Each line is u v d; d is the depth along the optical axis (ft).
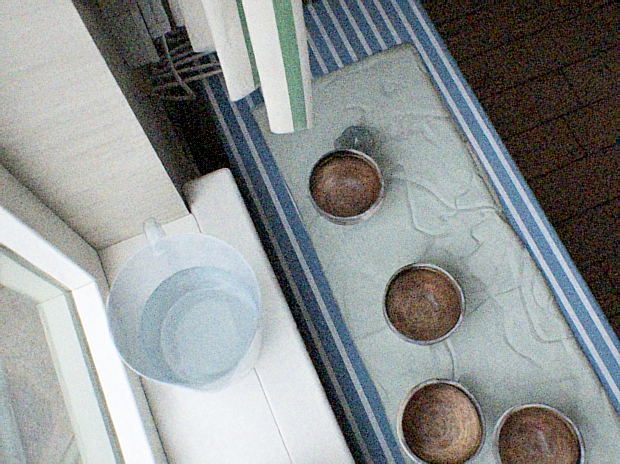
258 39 1.479
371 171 2.564
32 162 1.681
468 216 2.645
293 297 2.556
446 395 2.332
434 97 2.828
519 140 5.900
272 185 2.710
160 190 2.102
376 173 2.527
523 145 5.883
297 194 2.690
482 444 2.159
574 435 2.186
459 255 2.593
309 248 2.618
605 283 5.453
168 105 5.602
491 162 2.737
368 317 2.515
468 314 2.515
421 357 2.462
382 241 2.616
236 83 1.845
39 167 1.714
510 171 2.722
